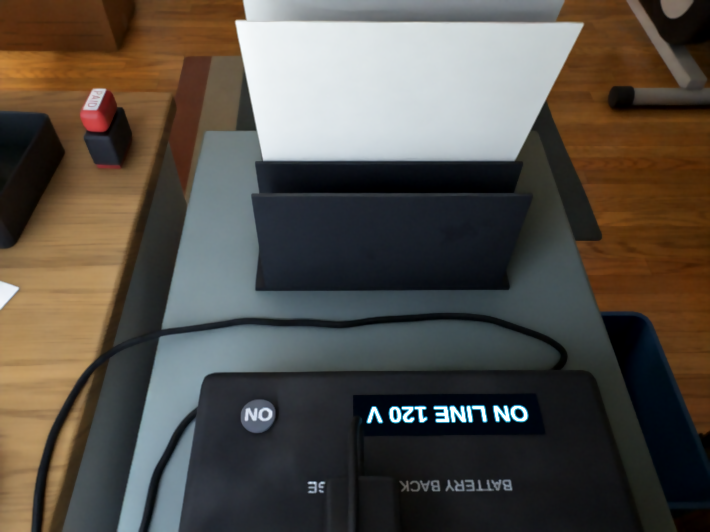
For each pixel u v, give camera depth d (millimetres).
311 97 424
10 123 639
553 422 402
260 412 399
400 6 397
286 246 519
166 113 713
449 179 513
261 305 561
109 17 2034
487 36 373
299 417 401
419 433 395
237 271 586
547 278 588
